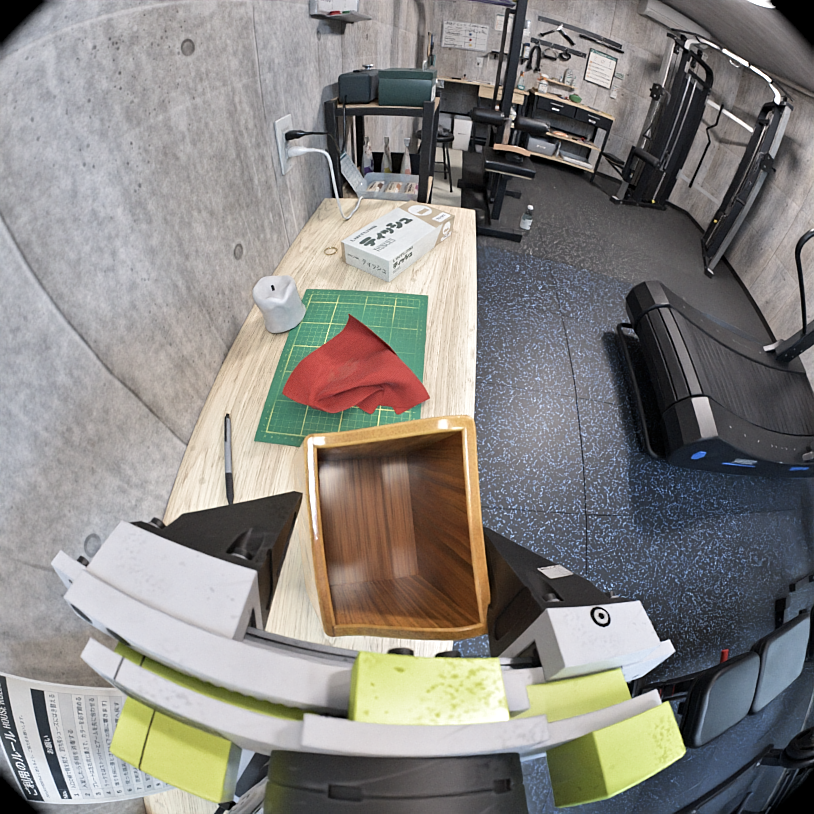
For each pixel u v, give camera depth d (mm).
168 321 347
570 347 1464
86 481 233
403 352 508
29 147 70
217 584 63
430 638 112
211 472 405
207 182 336
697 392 936
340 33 473
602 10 1057
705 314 1754
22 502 145
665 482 1137
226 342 498
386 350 482
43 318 160
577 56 1713
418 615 128
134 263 262
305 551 158
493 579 119
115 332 260
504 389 1329
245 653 50
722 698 340
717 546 977
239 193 419
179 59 166
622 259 1937
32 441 162
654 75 1516
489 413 1273
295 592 340
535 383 1351
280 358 496
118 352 270
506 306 1572
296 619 324
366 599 155
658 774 453
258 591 75
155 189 251
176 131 237
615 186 2830
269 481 405
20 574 124
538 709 57
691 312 1230
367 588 175
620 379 1389
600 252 1942
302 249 646
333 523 193
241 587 65
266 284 484
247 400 462
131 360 293
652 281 1236
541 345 1458
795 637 344
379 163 948
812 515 966
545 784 556
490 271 1707
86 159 141
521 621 90
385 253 560
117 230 221
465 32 1773
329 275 601
